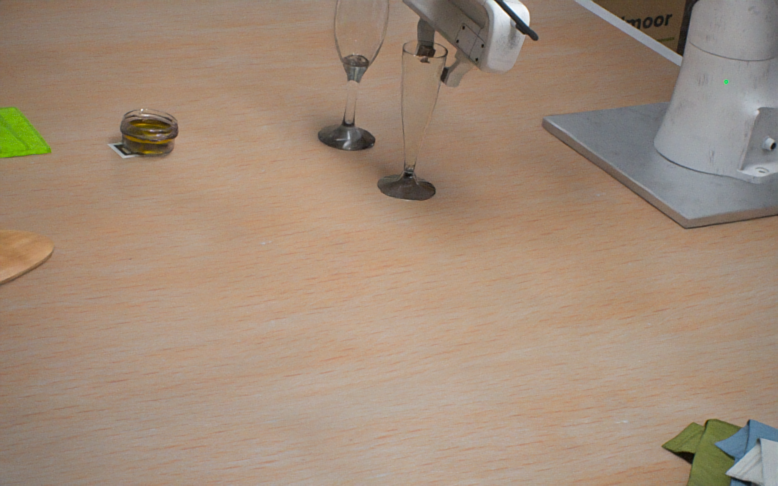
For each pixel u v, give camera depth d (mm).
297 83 2870
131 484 1994
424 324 2326
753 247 2586
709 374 2300
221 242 2441
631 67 3057
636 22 4208
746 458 2104
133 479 2001
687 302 2441
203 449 2060
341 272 2410
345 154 2688
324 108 2807
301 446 2084
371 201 2579
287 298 2343
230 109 2770
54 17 2978
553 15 3206
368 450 2091
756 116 2694
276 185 2588
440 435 2130
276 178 2605
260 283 2366
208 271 2377
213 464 2039
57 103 2726
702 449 2121
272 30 3027
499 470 2086
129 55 2889
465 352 2282
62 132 2651
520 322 2354
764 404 2257
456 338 2307
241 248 2434
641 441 2163
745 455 2107
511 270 2461
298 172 2627
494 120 2835
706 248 2569
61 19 2974
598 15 3237
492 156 2733
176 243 2427
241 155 2651
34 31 2925
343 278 2398
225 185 2572
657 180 2689
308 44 2996
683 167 2733
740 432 2164
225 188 2565
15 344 2192
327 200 2567
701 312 2423
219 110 2763
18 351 2181
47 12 2991
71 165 2573
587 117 2841
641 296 2441
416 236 2510
